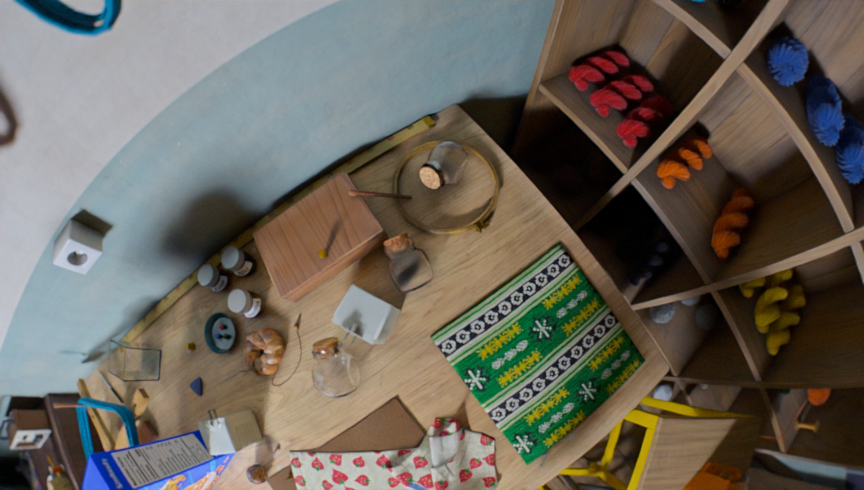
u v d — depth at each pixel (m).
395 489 0.424
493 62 0.605
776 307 0.418
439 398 0.480
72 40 0.108
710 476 0.342
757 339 0.451
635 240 0.856
